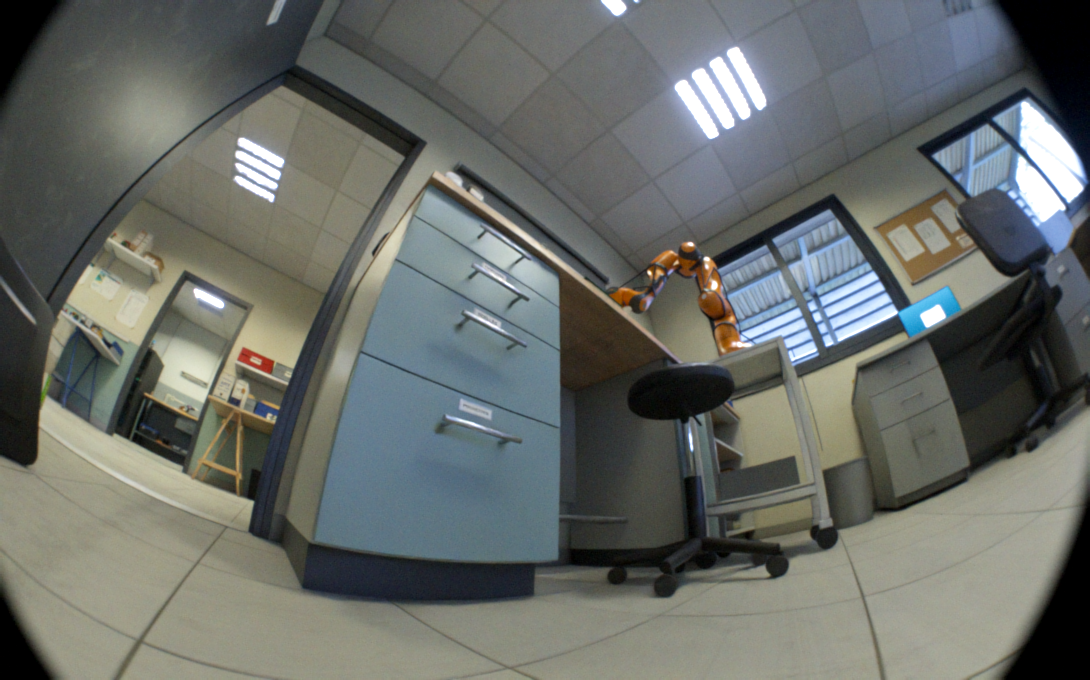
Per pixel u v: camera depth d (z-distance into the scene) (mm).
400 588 444
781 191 2355
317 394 861
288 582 347
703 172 2369
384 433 481
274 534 664
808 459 984
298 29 939
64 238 293
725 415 2023
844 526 919
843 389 1613
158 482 731
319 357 971
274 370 2947
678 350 2811
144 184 633
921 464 718
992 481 261
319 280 3725
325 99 1406
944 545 177
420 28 1536
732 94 1783
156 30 239
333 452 414
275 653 140
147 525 259
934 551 184
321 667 148
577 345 1393
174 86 478
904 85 1043
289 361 3350
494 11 1464
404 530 438
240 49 676
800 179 2200
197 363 4551
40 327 133
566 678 198
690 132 2092
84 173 284
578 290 1104
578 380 1669
